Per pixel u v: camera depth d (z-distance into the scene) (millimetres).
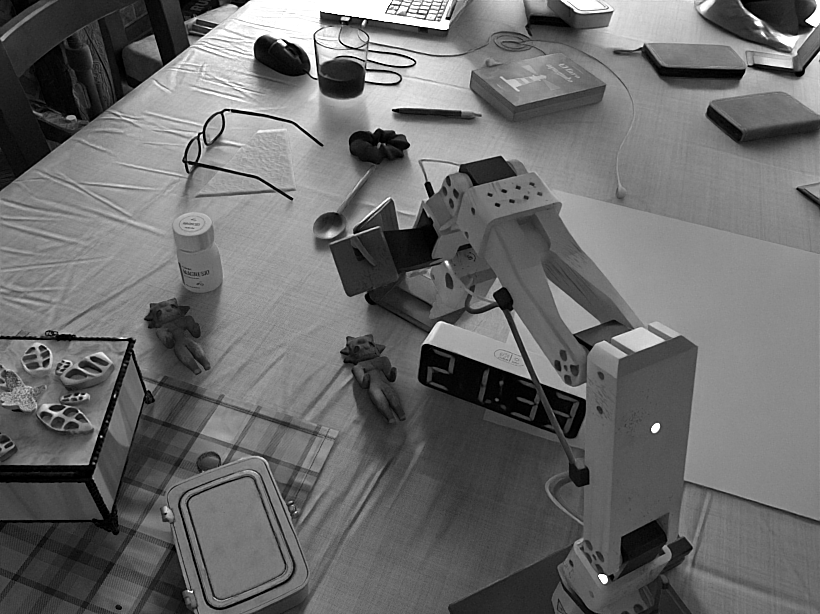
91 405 528
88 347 567
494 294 398
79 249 773
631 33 1305
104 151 909
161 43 1212
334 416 639
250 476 553
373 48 1181
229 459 598
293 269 775
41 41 970
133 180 870
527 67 1108
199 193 861
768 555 572
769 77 1215
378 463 607
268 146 946
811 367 725
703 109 1113
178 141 939
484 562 550
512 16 1321
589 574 398
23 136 939
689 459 632
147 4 1167
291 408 642
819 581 558
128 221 813
